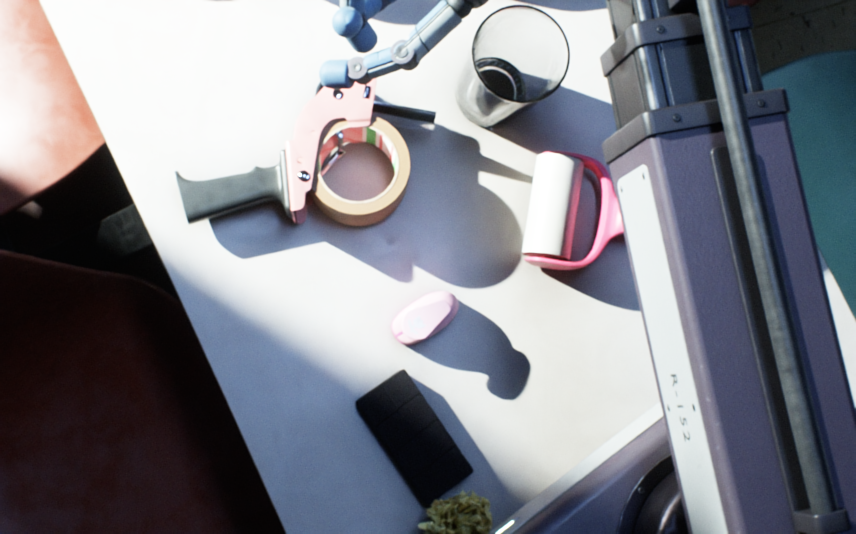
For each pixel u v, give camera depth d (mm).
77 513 1485
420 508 1239
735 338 775
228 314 1235
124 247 1539
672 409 828
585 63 1320
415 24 1299
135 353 1499
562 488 937
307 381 1238
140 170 1240
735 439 767
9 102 1512
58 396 1490
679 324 788
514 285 1280
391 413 1222
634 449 923
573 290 1288
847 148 1660
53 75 1517
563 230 1247
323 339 1245
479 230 1282
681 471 833
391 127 1217
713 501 786
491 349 1268
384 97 1285
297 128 1207
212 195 1209
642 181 807
